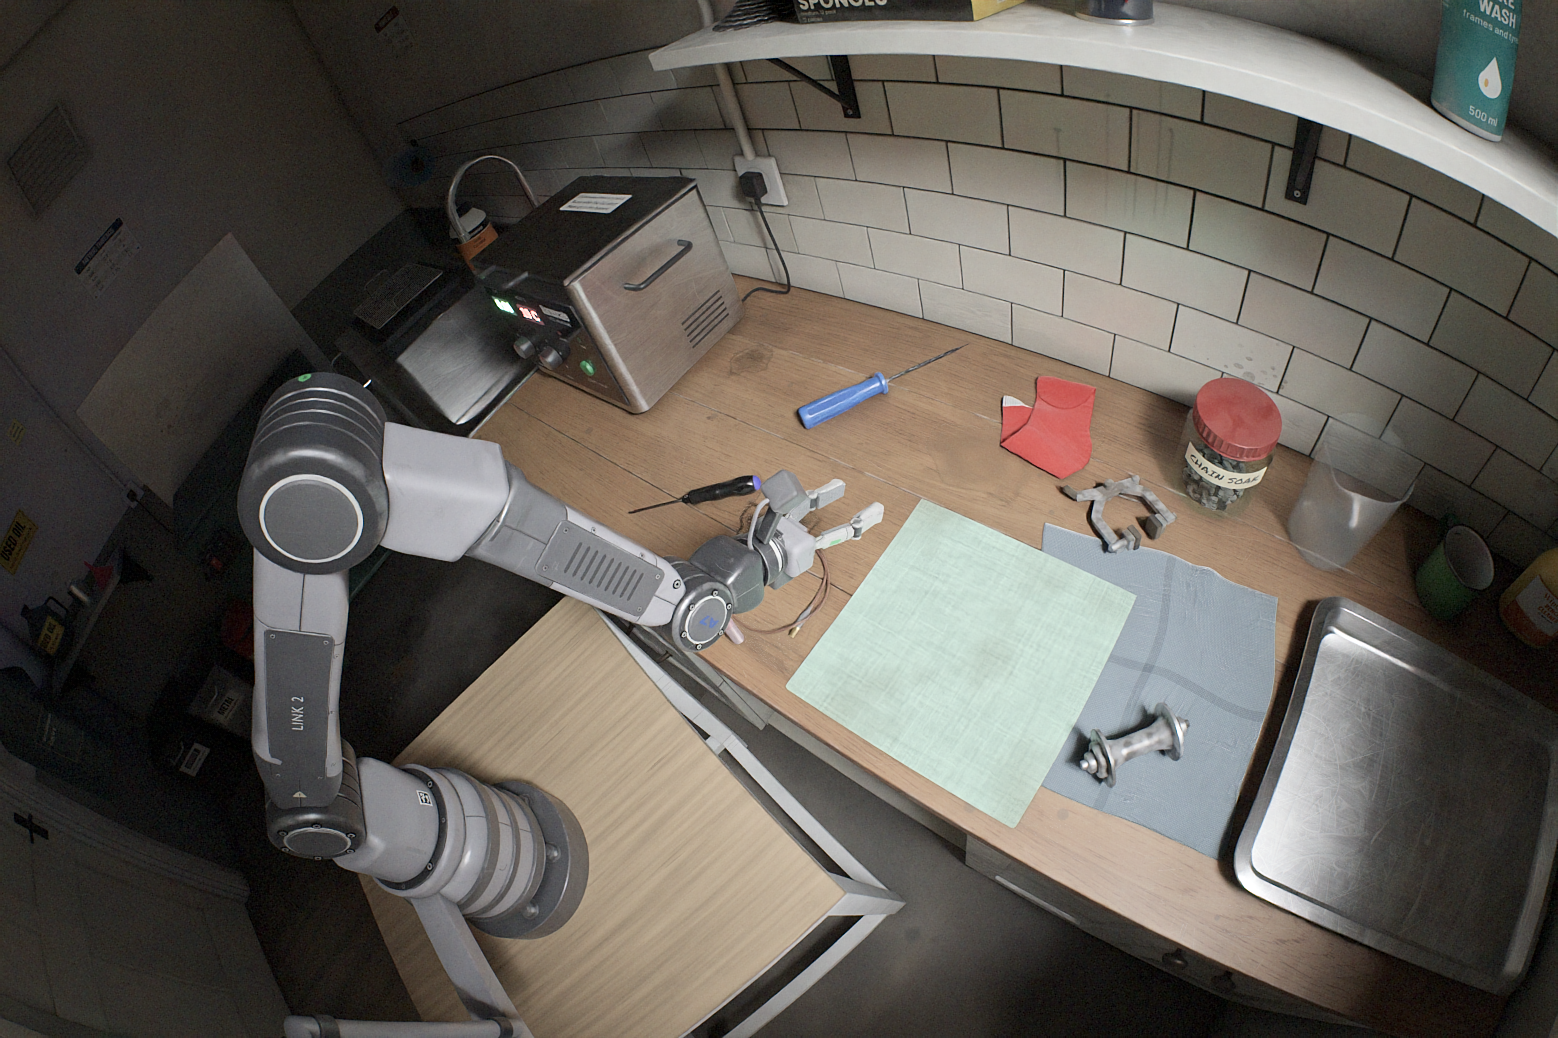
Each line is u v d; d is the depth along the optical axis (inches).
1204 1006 34.36
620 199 34.20
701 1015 20.98
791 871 24.25
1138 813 18.93
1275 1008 23.23
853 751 23.40
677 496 33.51
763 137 32.75
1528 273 10.48
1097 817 19.40
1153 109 18.65
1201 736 19.78
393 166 54.78
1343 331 19.19
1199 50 11.41
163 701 66.06
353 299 79.54
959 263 31.81
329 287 75.47
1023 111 22.47
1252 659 20.70
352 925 54.89
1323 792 16.61
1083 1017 37.56
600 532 14.82
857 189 31.94
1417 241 14.04
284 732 12.43
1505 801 12.17
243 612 70.26
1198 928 15.77
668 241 33.46
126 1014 21.87
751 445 34.34
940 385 33.55
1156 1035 34.35
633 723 30.19
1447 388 16.45
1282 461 25.22
